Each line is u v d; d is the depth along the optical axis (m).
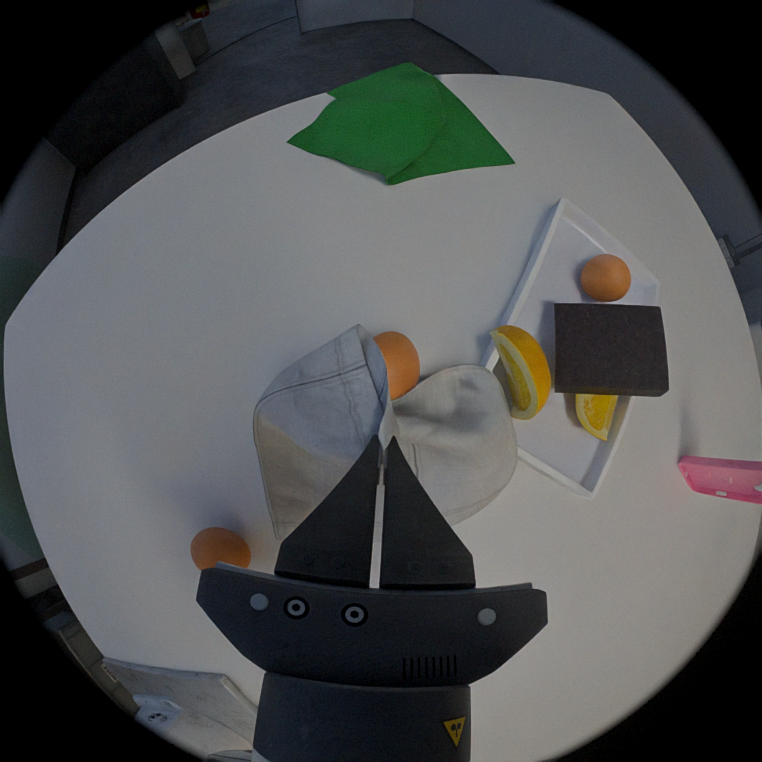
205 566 0.184
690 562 0.224
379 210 0.258
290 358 0.244
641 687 0.194
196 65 1.276
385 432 0.148
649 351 0.174
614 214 0.266
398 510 0.115
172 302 0.248
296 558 0.093
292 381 0.202
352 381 0.192
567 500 0.236
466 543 0.232
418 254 0.254
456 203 0.260
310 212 0.257
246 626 0.065
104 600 0.212
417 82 0.268
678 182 0.285
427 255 0.254
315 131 0.267
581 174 0.271
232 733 0.175
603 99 0.301
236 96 1.193
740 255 0.489
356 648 0.063
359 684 0.054
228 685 0.200
